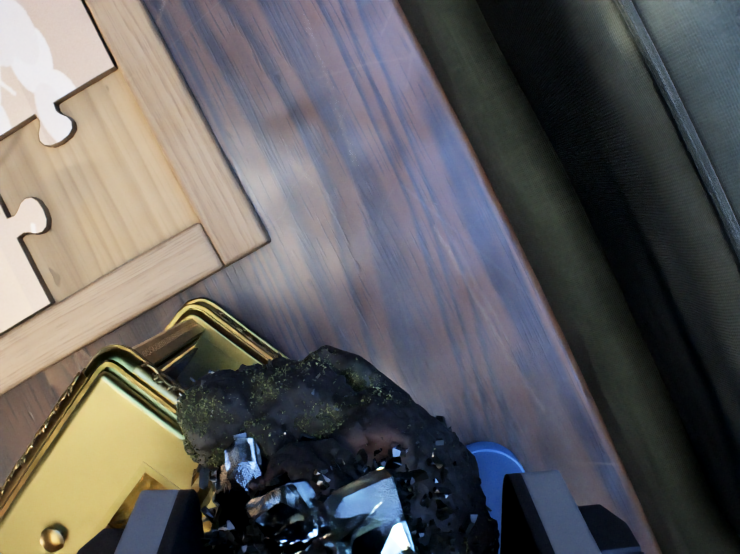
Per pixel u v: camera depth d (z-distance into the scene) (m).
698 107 0.334
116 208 0.320
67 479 0.184
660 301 0.505
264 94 0.325
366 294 0.330
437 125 0.329
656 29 0.333
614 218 0.526
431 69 0.329
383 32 0.326
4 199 0.318
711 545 0.695
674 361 0.562
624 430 0.708
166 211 0.321
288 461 0.090
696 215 0.359
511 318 0.333
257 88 0.325
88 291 0.315
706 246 0.363
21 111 0.311
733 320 0.368
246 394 0.101
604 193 0.518
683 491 0.692
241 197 0.316
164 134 0.314
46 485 0.184
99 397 0.184
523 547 0.091
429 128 0.328
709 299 0.383
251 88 0.325
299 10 0.324
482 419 0.334
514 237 0.333
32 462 0.190
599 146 0.453
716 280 0.368
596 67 0.373
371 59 0.326
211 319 0.306
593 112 0.425
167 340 0.246
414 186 0.329
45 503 0.184
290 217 0.328
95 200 0.320
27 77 0.311
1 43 0.309
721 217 0.343
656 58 0.336
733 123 0.326
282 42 0.324
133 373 0.191
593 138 0.462
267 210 0.327
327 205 0.328
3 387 0.315
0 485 0.327
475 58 0.670
